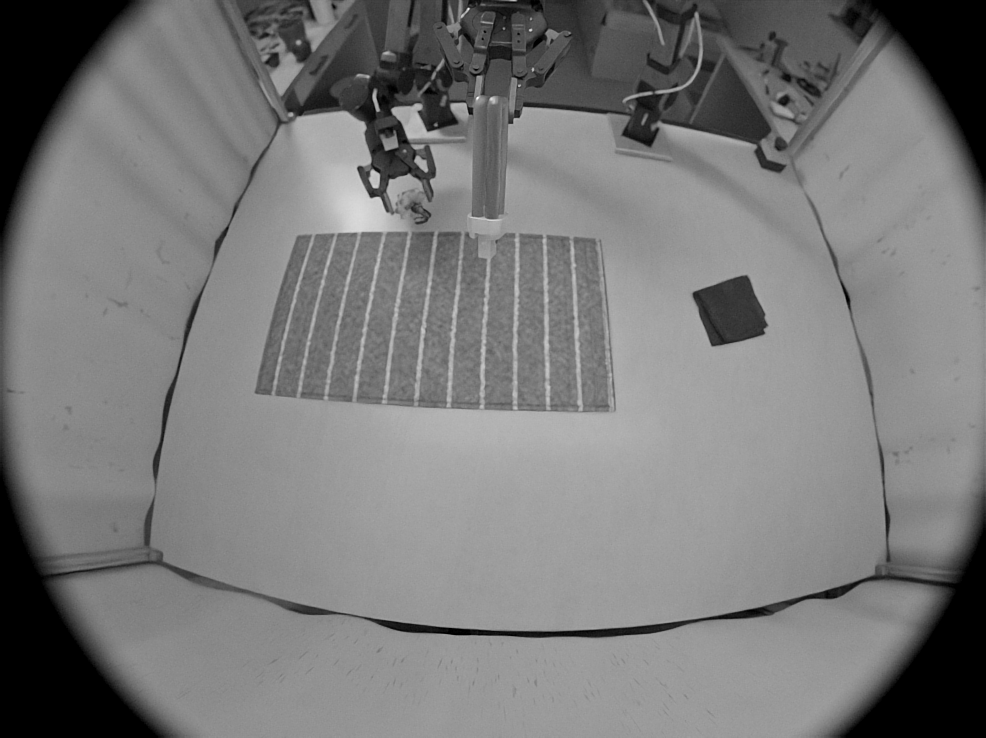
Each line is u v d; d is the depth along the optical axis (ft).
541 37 0.902
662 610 1.490
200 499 1.608
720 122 4.873
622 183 2.353
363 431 1.772
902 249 1.605
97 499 1.202
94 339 1.246
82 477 1.136
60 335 1.054
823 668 0.806
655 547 1.599
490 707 0.879
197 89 1.645
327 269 2.068
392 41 1.633
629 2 5.440
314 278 2.048
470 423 1.798
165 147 1.510
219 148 1.965
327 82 5.553
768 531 1.605
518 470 1.726
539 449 1.761
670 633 1.414
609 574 1.559
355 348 1.904
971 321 1.155
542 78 0.906
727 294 2.039
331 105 6.068
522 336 1.940
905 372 1.614
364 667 1.062
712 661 1.075
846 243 2.112
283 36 3.012
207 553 1.512
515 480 1.710
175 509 1.576
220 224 2.150
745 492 1.680
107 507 1.268
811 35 3.622
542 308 1.997
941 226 1.298
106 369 1.344
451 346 1.916
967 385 1.153
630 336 1.966
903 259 1.612
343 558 1.559
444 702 0.898
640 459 1.746
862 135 1.761
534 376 1.869
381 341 1.919
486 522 1.641
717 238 2.223
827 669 0.792
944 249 1.291
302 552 1.557
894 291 1.680
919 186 1.409
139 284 1.538
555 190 2.308
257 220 2.226
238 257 2.122
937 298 1.355
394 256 2.099
